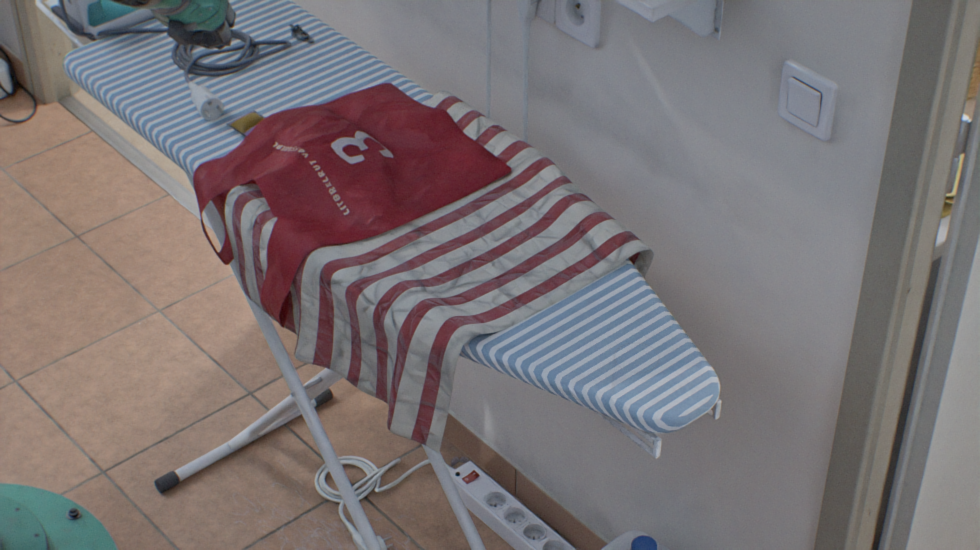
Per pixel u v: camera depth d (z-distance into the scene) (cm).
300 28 268.2
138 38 268.2
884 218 211.1
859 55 203.8
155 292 359.8
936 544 262.8
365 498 316.1
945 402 237.4
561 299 221.5
